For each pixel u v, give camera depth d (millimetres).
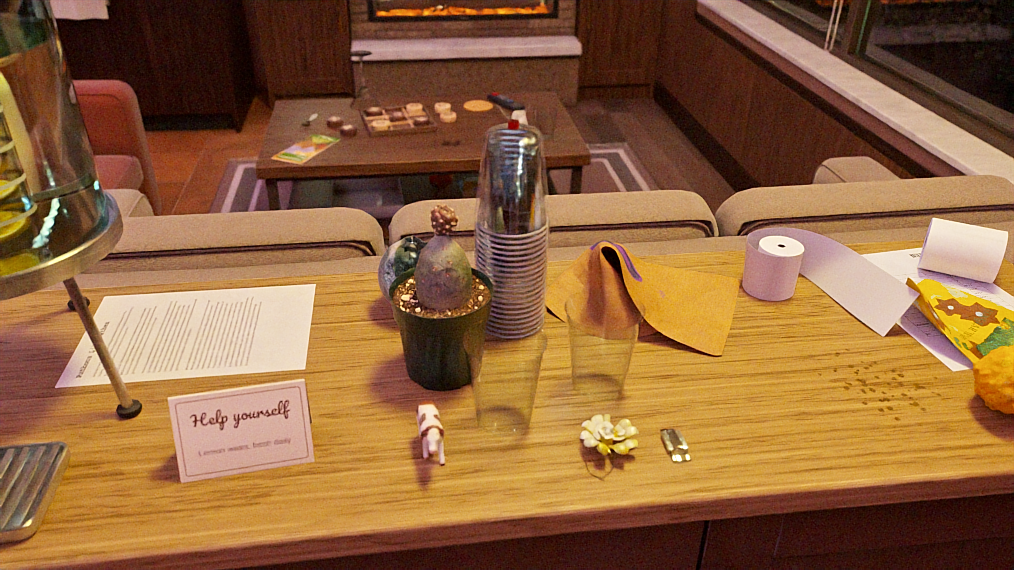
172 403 675
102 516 658
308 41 3835
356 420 760
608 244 884
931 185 1297
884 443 742
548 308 929
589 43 4013
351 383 807
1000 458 728
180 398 676
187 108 3614
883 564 797
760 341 878
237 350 852
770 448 734
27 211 656
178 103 3598
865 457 726
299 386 697
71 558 623
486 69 3947
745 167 3130
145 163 2516
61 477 689
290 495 678
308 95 3986
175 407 677
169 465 707
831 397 798
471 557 702
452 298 757
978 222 1280
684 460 716
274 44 3814
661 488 690
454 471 704
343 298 942
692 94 3642
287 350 853
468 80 3963
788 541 748
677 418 767
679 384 812
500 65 3946
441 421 760
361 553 659
